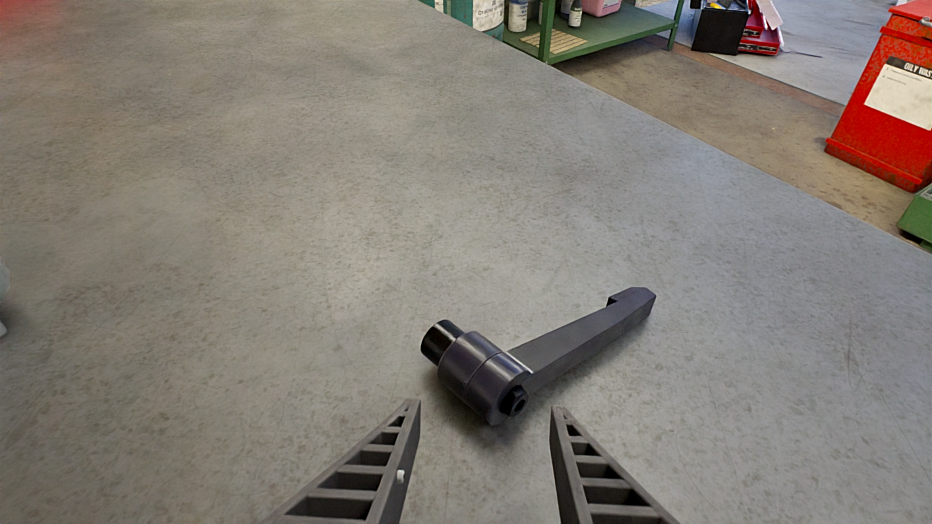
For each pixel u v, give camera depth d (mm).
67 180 302
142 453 182
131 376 205
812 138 2175
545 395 200
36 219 276
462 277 246
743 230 272
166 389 201
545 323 225
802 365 210
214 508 168
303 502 108
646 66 2697
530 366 189
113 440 185
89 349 214
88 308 230
